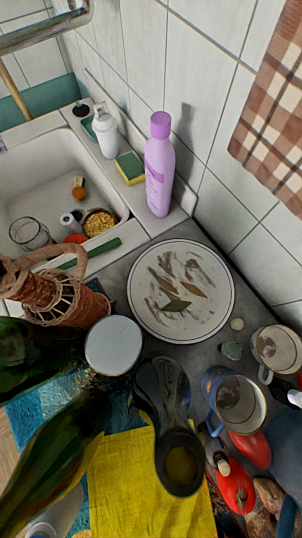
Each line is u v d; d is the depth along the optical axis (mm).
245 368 390
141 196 528
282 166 190
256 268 398
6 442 1043
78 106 618
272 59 154
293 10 131
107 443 350
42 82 689
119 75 457
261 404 299
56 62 667
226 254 476
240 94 242
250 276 431
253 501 274
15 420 362
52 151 660
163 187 397
